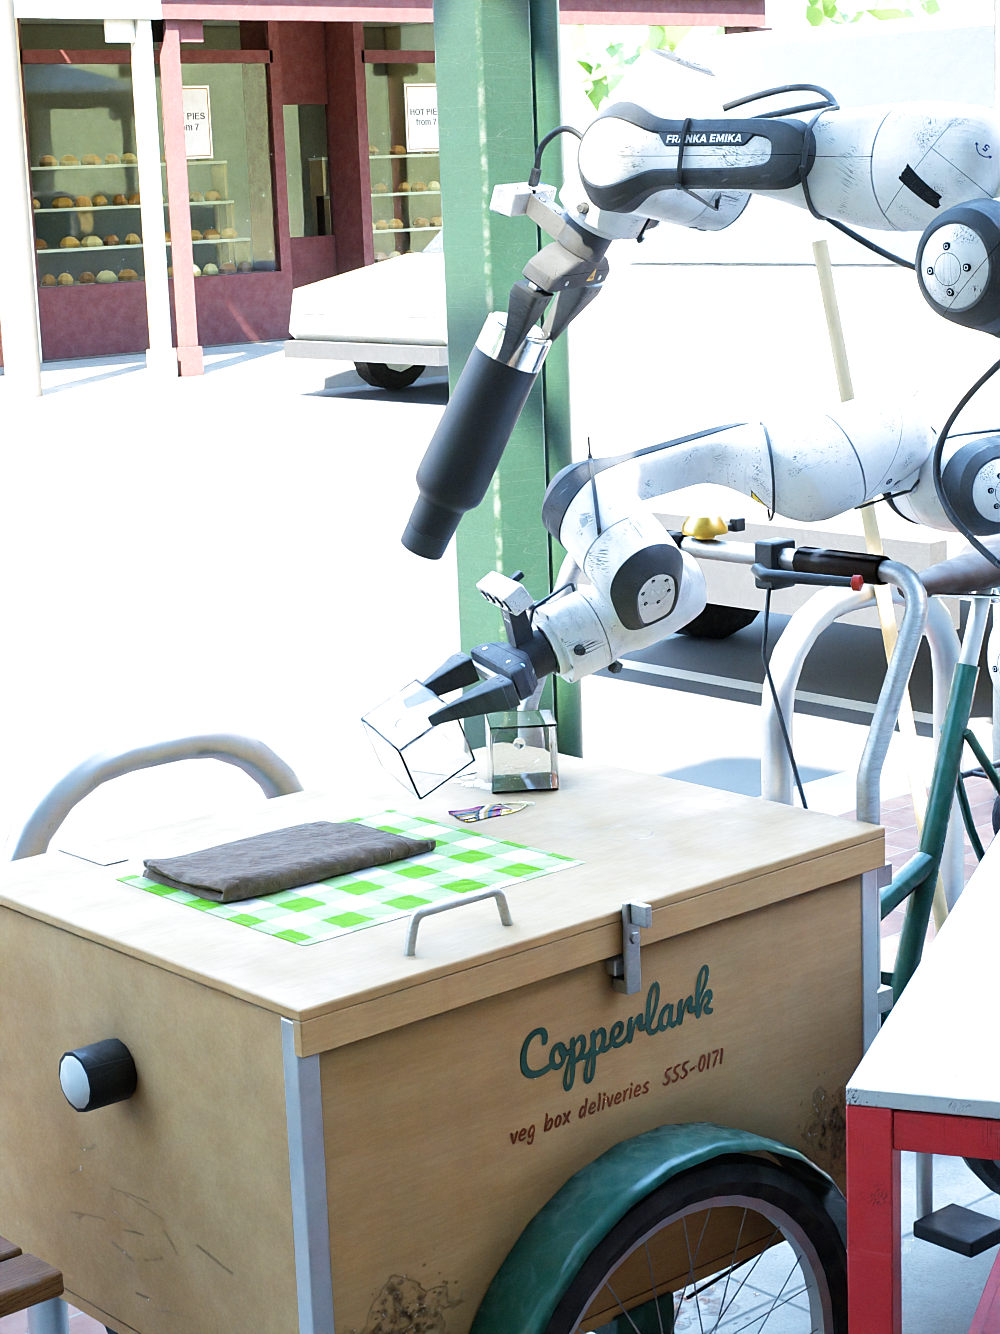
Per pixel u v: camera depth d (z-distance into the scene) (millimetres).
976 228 1929
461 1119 2211
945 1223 3030
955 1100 1932
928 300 1978
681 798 2684
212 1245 2231
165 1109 2255
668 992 2375
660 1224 2312
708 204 2221
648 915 2275
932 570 3020
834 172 2079
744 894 2407
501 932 2237
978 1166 3235
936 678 3797
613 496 2562
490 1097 2232
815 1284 2488
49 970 2379
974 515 2584
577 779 2785
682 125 2150
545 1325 2198
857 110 2091
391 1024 2119
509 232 3032
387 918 2290
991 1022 2093
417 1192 2186
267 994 2092
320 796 2753
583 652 2571
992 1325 2575
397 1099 2156
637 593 2525
